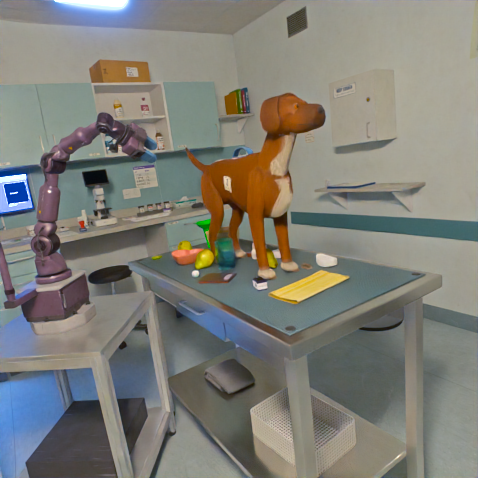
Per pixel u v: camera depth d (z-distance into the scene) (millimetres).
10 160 2647
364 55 2615
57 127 2782
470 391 1841
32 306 1362
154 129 3482
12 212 2897
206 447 1723
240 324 982
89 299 1709
